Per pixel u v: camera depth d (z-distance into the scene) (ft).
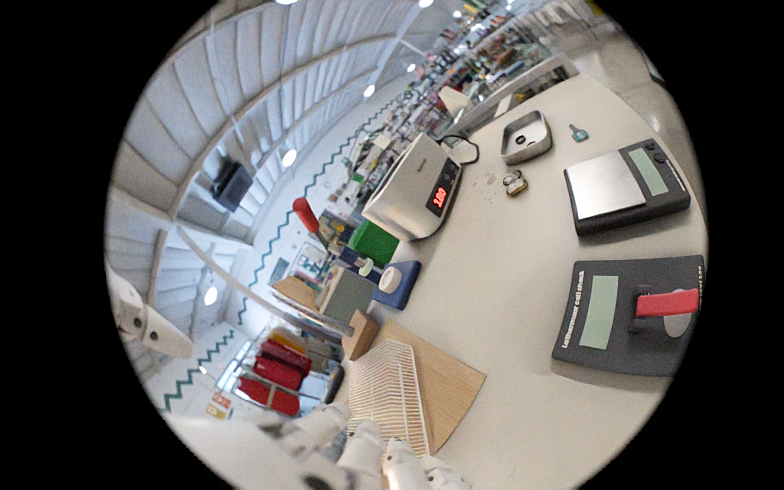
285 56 6.123
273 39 3.606
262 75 5.890
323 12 4.149
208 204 8.215
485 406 0.288
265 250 20.781
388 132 33.462
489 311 0.486
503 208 0.670
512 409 0.230
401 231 1.161
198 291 8.513
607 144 0.269
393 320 0.908
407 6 9.022
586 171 0.309
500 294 0.487
